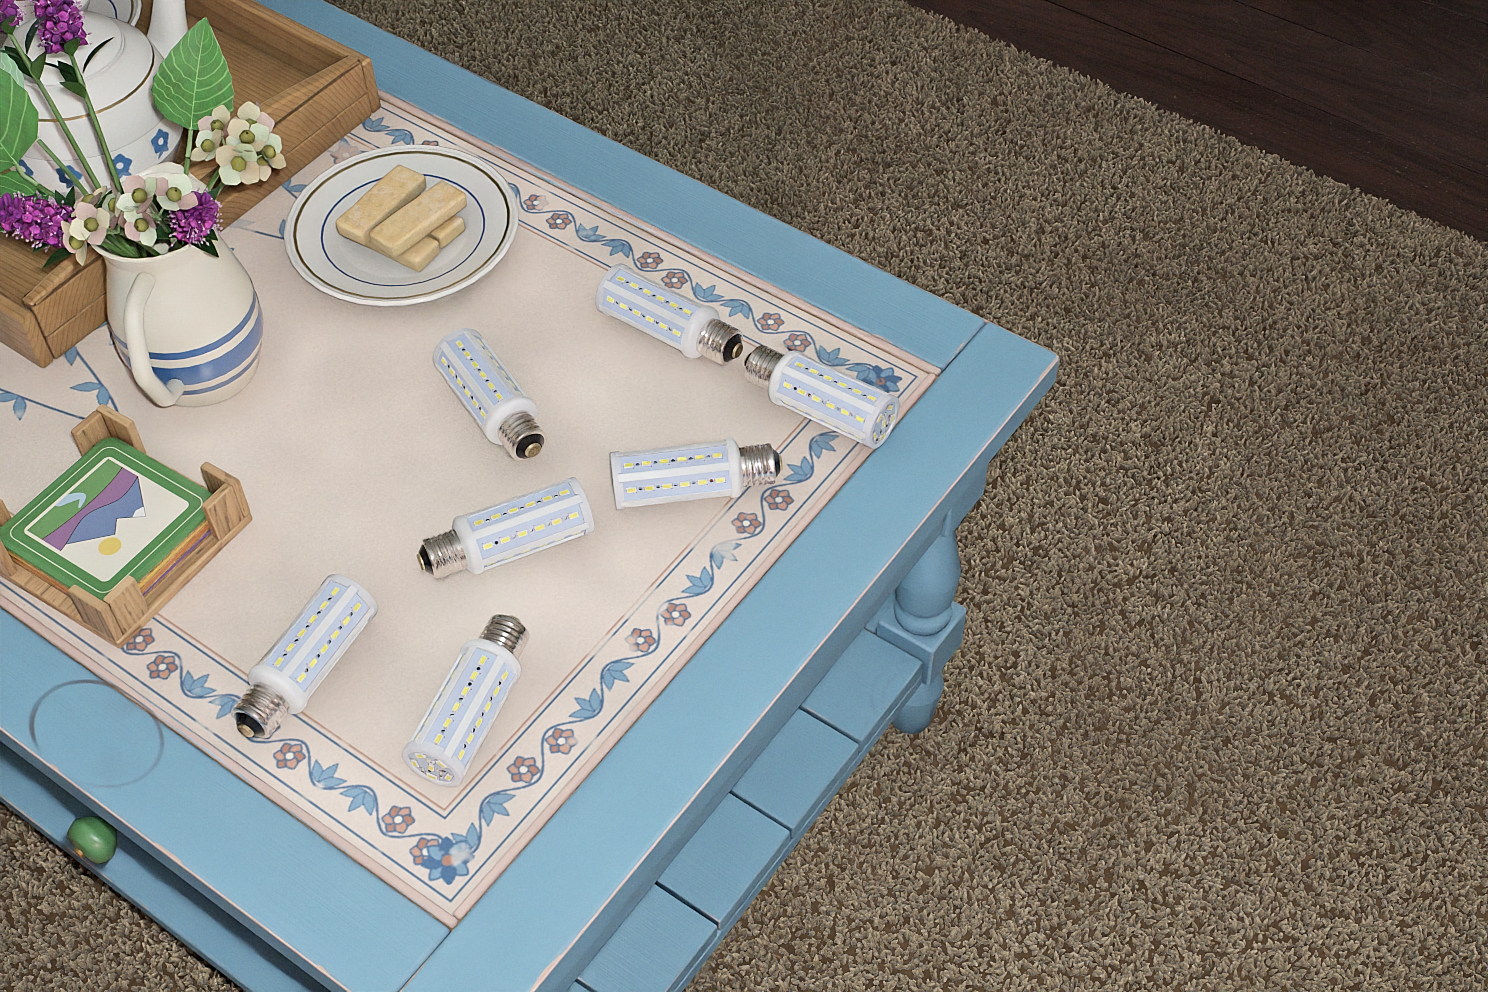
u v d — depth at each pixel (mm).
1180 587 1635
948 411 1184
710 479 1134
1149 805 1504
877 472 1152
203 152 1057
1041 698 1570
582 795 1010
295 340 1234
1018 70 2086
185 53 1077
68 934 1435
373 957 951
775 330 1236
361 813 1008
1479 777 1512
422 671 1067
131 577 1062
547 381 1209
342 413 1193
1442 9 2176
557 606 1095
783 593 1094
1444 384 1783
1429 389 1782
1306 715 1551
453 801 1013
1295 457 1731
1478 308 1843
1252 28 2158
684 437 1177
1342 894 1452
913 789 1511
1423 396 1776
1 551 1085
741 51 2114
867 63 2098
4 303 1193
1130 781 1518
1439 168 2000
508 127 1364
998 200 1954
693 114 2050
